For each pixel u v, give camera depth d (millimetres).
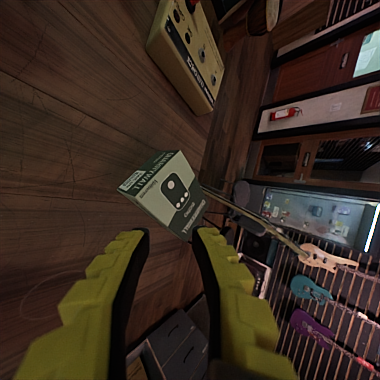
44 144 117
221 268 57
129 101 162
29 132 109
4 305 118
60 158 126
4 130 100
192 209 213
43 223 126
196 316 1789
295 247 393
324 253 1648
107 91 143
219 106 1524
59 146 124
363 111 1666
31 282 129
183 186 184
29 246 122
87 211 152
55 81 114
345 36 1953
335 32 1968
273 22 1087
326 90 1944
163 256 272
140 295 245
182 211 194
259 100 2533
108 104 147
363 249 1354
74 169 136
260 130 2561
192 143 269
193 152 277
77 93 126
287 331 1865
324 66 2073
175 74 180
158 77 184
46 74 110
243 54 1701
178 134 235
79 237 151
